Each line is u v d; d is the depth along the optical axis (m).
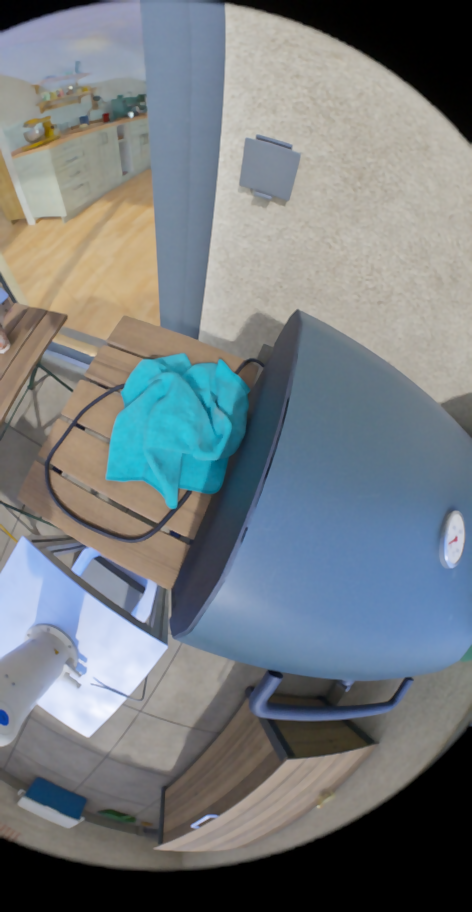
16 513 1.154
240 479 0.267
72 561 1.081
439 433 0.195
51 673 0.296
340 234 0.301
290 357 0.237
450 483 0.171
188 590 0.260
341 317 0.452
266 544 0.176
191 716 0.797
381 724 0.301
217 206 0.378
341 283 0.385
